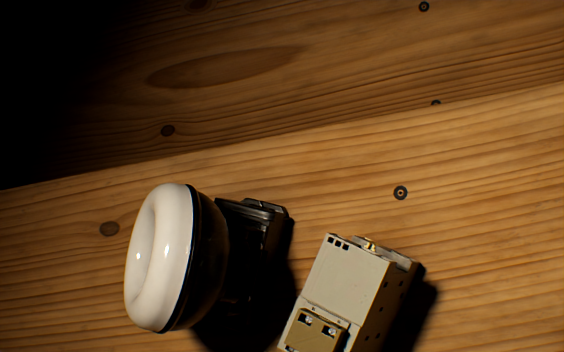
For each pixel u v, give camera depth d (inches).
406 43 32.36
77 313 28.54
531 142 23.43
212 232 22.21
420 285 24.29
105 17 37.62
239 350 26.22
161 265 21.54
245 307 24.69
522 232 23.33
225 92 35.06
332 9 33.60
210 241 22.07
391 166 24.89
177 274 21.57
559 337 22.72
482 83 31.15
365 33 33.01
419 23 32.23
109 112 37.12
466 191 24.01
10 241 29.85
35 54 38.94
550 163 23.19
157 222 22.04
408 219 24.58
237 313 24.42
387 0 32.77
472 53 31.38
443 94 31.67
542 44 30.43
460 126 24.22
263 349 25.92
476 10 31.44
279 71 34.24
